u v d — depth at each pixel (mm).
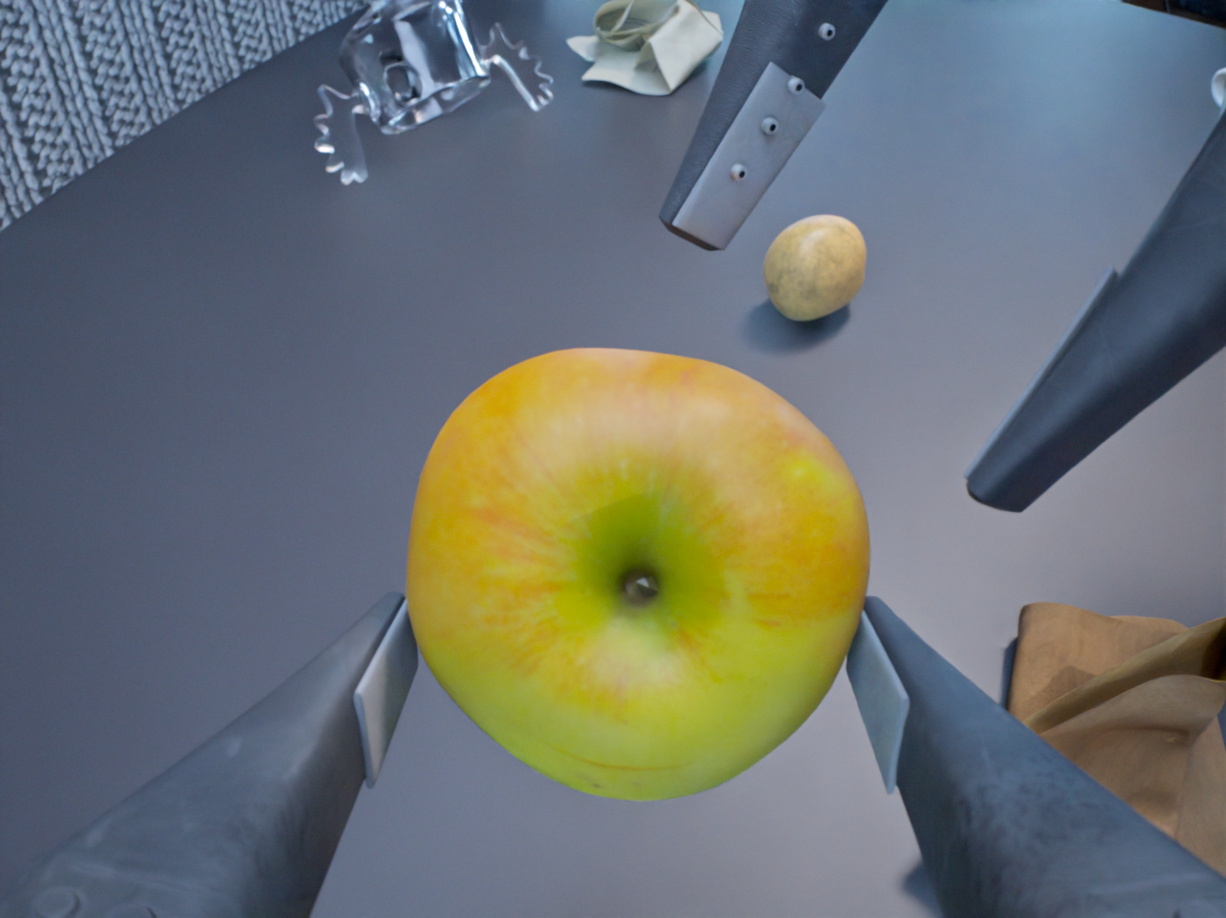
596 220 515
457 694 126
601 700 119
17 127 580
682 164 150
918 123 590
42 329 487
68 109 616
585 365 129
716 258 478
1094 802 88
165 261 526
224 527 363
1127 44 720
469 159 584
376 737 124
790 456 122
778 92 143
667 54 628
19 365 462
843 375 404
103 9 612
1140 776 248
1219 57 709
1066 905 74
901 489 353
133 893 76
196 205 577
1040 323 424
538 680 120
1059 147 561
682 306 449
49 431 417
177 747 289
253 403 419
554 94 654
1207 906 69
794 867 250
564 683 120
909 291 448
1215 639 237
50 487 388
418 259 499
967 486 107
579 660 120
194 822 87
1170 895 72
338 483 377
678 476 120
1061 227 487
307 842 97
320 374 431
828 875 247
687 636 121
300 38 814
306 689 116
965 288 447
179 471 389
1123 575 312
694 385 126
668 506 121
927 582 320
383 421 403
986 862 85
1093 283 446
